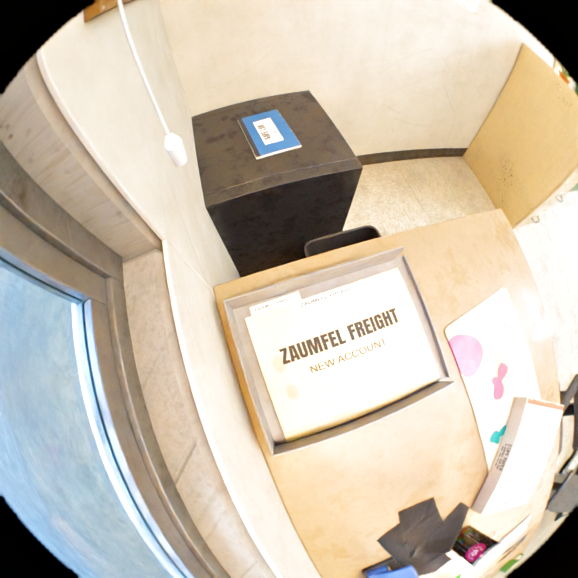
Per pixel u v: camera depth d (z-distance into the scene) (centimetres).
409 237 52.2
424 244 51.8
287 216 86.3
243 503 22.1
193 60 59.0
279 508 34.7
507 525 30.3
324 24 55.5
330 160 72.2
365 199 140.4
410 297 47.7
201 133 76.5
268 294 46.0
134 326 26.1
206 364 30.7
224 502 21.3
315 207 86.1
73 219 18.2
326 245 105.0
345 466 40.4
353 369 44.3
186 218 42.2
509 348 45.1
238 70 69.8
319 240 99.6
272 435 41.8
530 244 136.1
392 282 48.5
